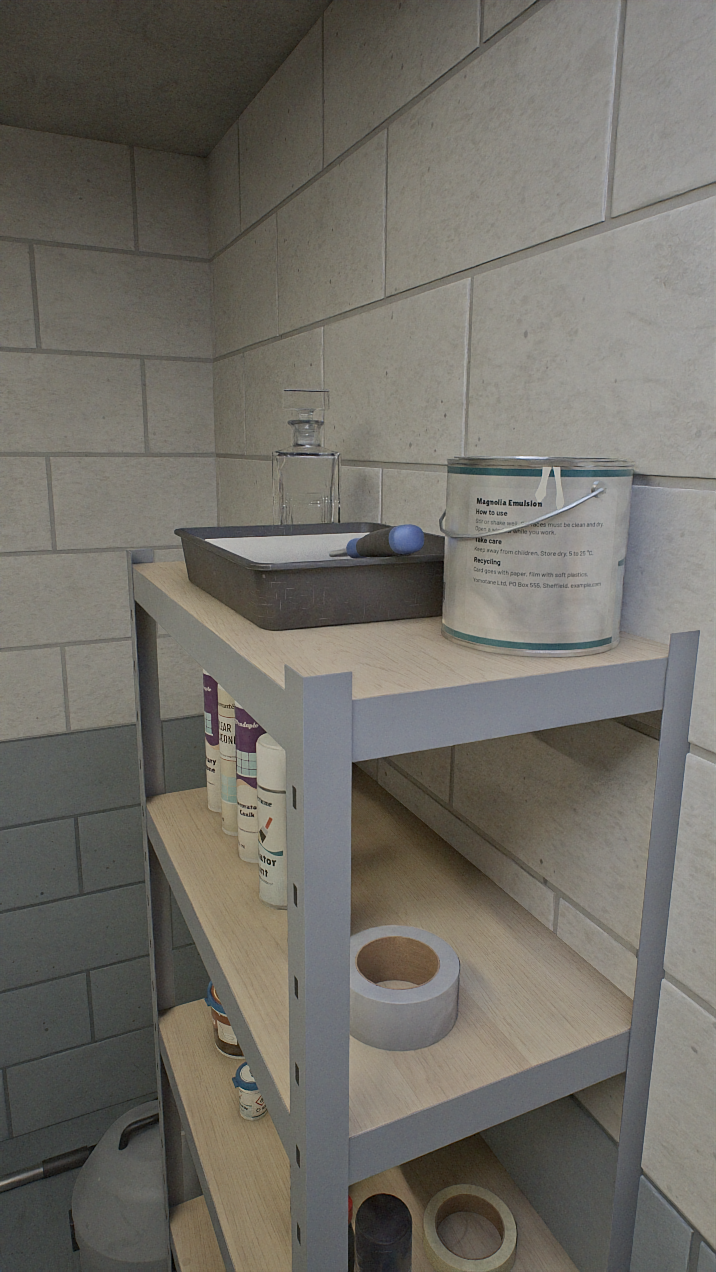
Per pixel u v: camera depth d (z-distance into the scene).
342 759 0.546
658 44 0.655
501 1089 0.687
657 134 0.664
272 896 0.929
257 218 1.560
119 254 1.804
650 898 0.715
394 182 1.065
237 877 0.998
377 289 1.136
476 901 0.952
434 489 1.041
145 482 1.934
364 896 0.959
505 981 0.810
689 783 0.695
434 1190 1.000
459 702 0.581
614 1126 0.826
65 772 2.000
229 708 1.061
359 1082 0.679
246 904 0.940
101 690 1.995
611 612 0.671
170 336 1.887
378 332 1.144
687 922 0.711
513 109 0.829
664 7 0.646
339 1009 0.591
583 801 0.825
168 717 2.085
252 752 0.998
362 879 0.997
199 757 2.145
